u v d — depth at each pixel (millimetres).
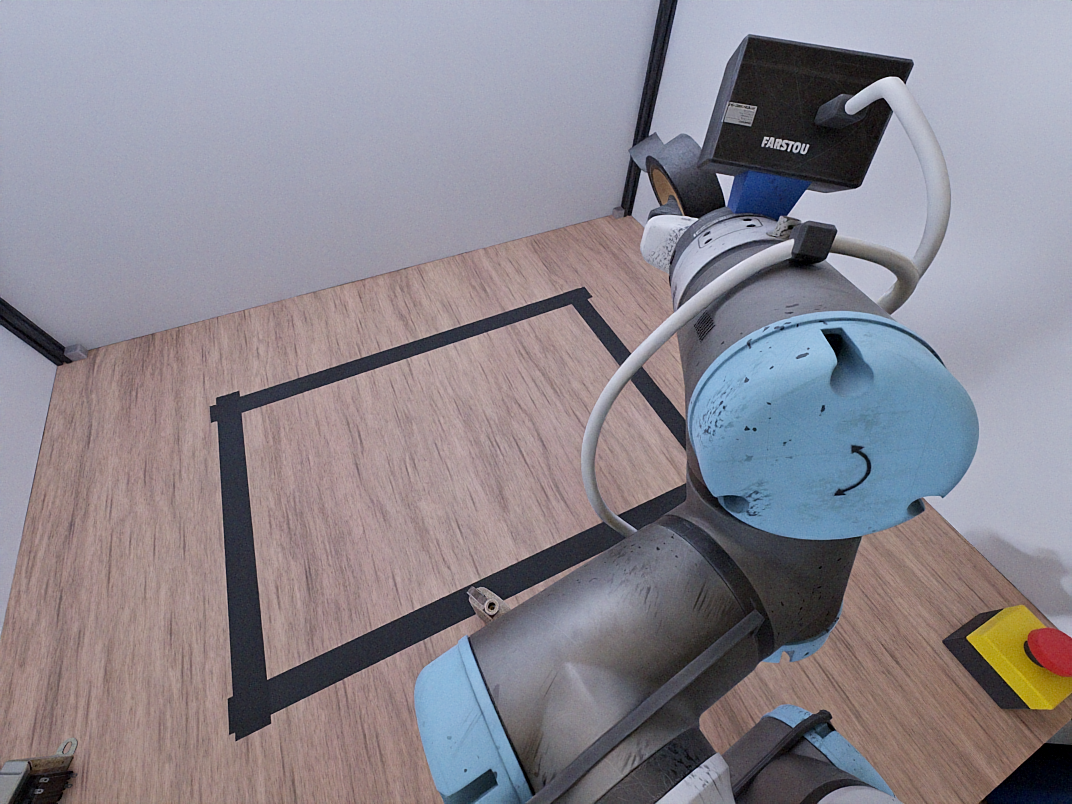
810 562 147
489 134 703
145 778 395
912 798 399
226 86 526
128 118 511
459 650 149
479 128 689
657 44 693
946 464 99
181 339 705
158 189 573
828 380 94
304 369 675
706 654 132
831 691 445
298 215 671
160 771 398
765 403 101
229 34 495
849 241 133
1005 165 399
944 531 546
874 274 533
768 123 181
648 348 149
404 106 622
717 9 602
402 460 587
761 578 151
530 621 148
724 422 108
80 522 529
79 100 484
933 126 436
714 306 144
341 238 727
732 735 423
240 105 545
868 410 96
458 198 762
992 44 381
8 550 497
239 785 394
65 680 437
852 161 181
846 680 451
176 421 615
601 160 829
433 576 502
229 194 611
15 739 409
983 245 432
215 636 462
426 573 504
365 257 771
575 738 120
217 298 713
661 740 120
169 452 587
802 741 265
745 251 161
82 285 618
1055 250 388
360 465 582
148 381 655
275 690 435
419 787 396
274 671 445
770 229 179
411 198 727
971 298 455
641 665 135
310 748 410
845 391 97
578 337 727
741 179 202
